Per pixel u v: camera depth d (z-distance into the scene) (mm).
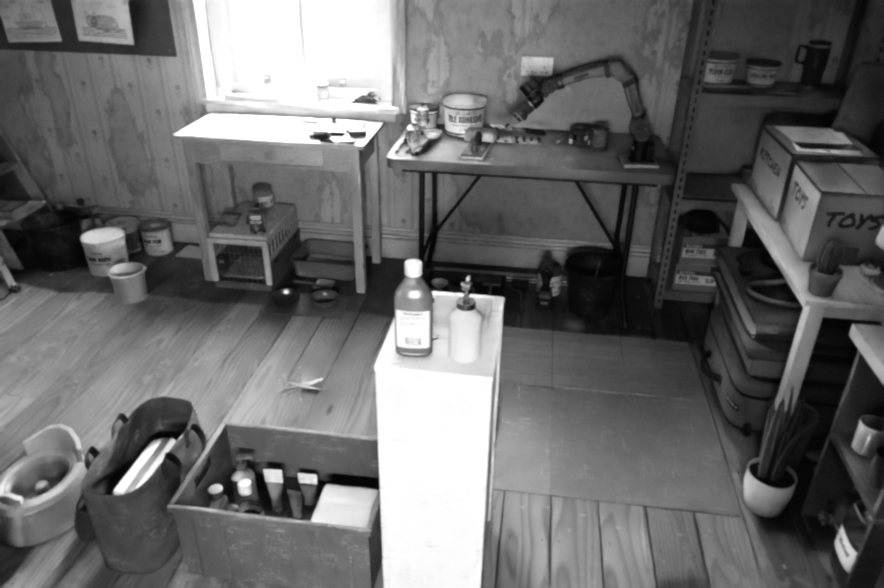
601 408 2782
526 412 2753
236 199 3948
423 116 3309
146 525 1978
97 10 3549
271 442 2251
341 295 3568
